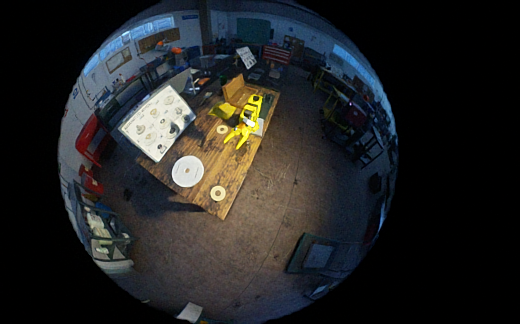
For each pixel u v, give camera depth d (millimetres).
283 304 458
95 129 1185
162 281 736
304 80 2938
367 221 814
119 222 1010
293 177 1407
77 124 853
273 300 569
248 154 659
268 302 559
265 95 898
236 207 1262
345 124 1462
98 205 989
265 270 872
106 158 1637
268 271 860
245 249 1024
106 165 1557
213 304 592
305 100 2287
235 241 1075
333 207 1144
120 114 2003
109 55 796
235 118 804
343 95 1334
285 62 2043
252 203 1277
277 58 2075
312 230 1047
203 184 582
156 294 541
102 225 653
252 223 1166
